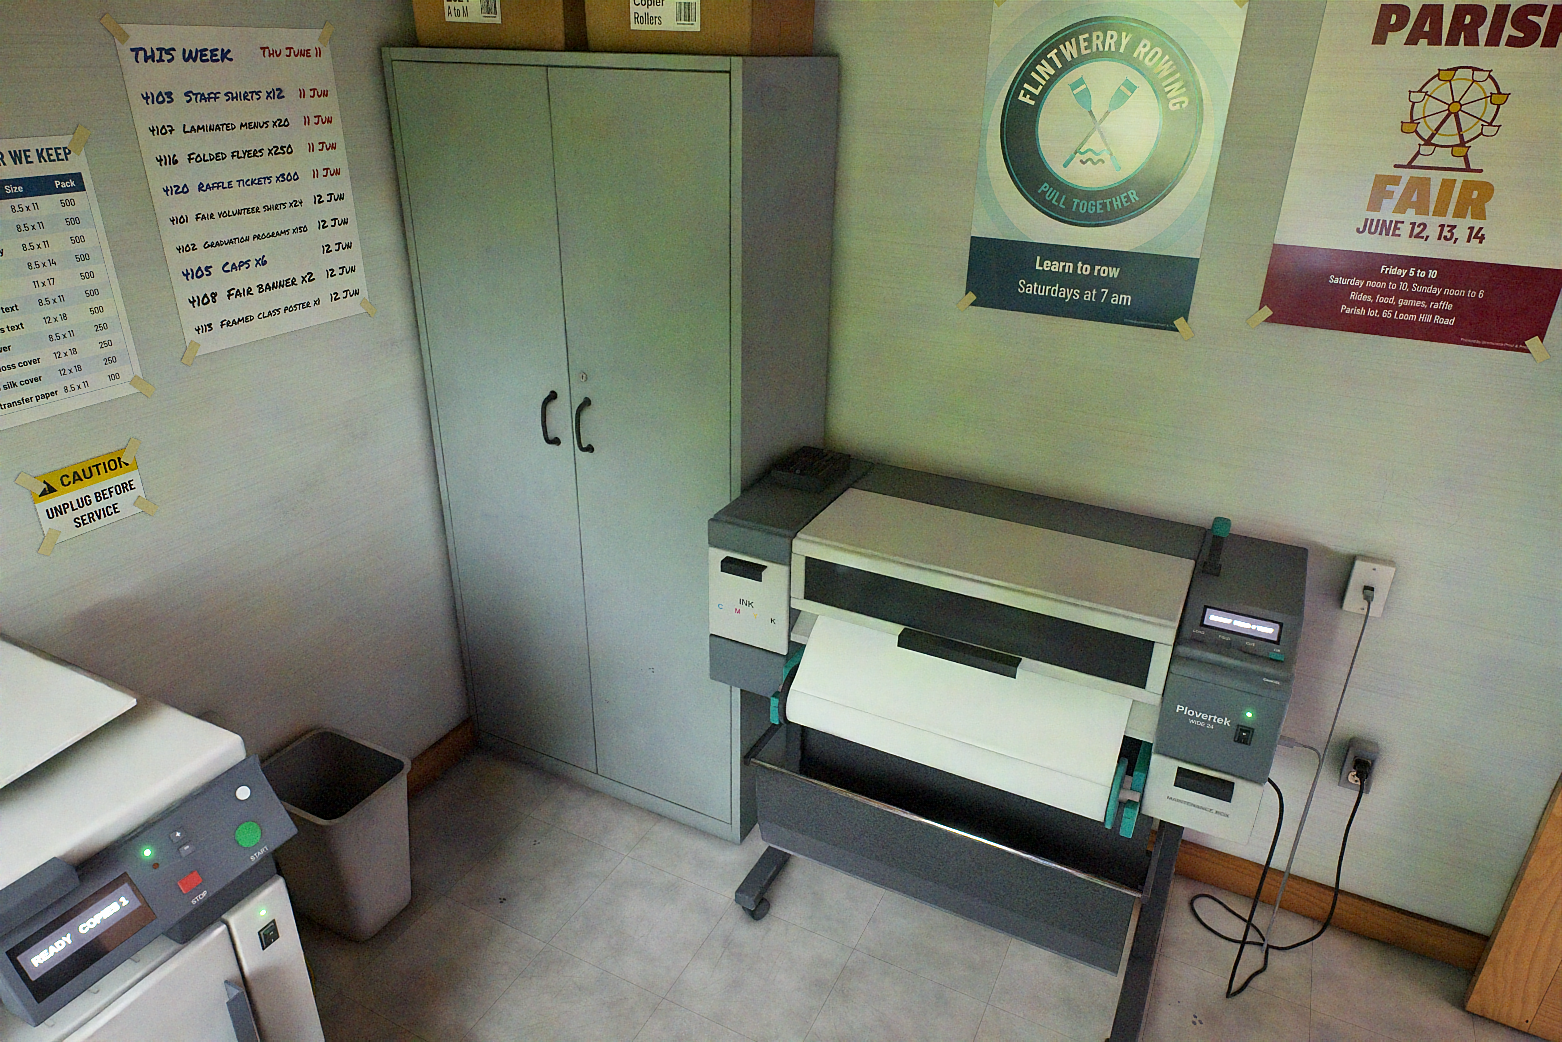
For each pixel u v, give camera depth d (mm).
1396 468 1939
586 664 2531
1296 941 2295
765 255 1994
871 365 2357
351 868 2130
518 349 2246
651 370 2103
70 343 1694
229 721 2132
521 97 1999
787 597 1965
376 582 2423
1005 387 2230
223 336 1938
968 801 2135
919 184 2150
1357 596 2030
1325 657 2134
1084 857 2049
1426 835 2177
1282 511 2063
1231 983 2041
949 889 1959
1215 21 1802
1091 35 1898
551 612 2518
